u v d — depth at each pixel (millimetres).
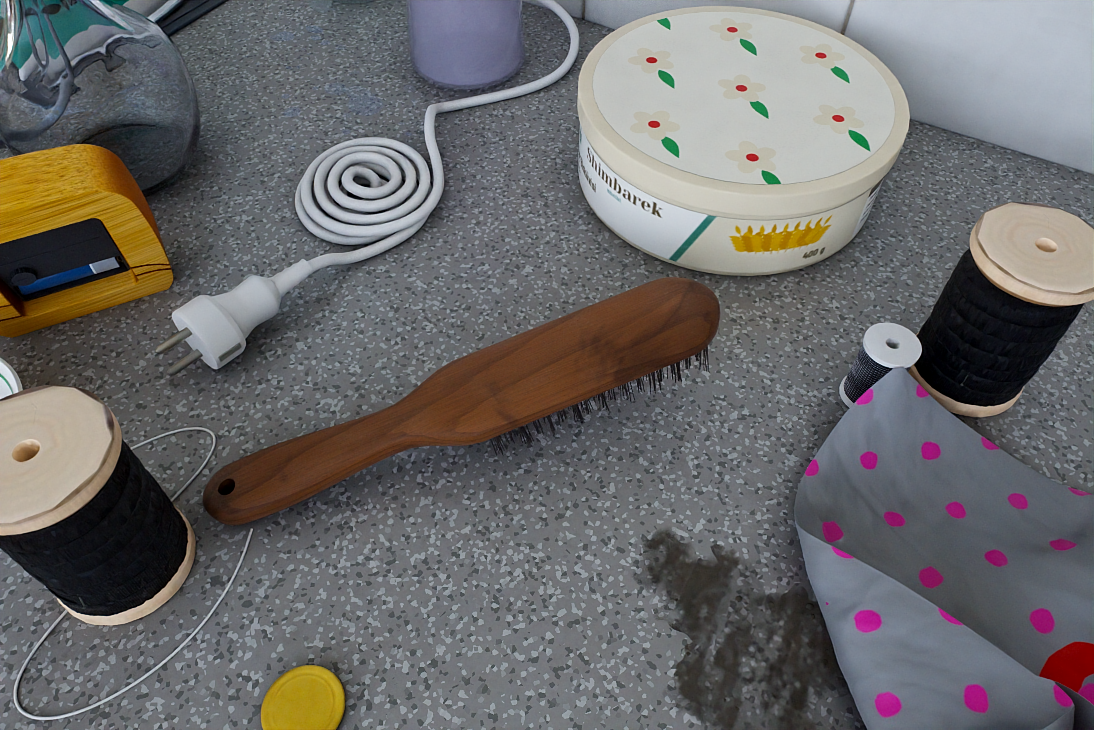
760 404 422
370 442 372
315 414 416
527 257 488
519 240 497
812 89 486
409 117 574
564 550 371
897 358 387
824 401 424
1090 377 436
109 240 429
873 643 318
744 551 371
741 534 377
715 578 362
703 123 464
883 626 319
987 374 393
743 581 362
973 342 385
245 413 416
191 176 532
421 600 355
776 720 326
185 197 519
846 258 490
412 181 508
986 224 370
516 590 359
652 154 446
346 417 415
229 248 491
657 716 327
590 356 378
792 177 434
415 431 372
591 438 409
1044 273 351
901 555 363
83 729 322
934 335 408
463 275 478
